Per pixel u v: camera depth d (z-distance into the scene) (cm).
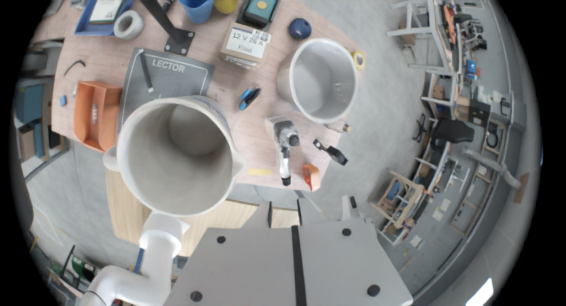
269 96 37.9
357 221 8.8
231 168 18.9
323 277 5.5
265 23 27.8
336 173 188.8
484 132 142.2
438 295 118.9
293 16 31.9
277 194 166.2
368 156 203.7
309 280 5.5
